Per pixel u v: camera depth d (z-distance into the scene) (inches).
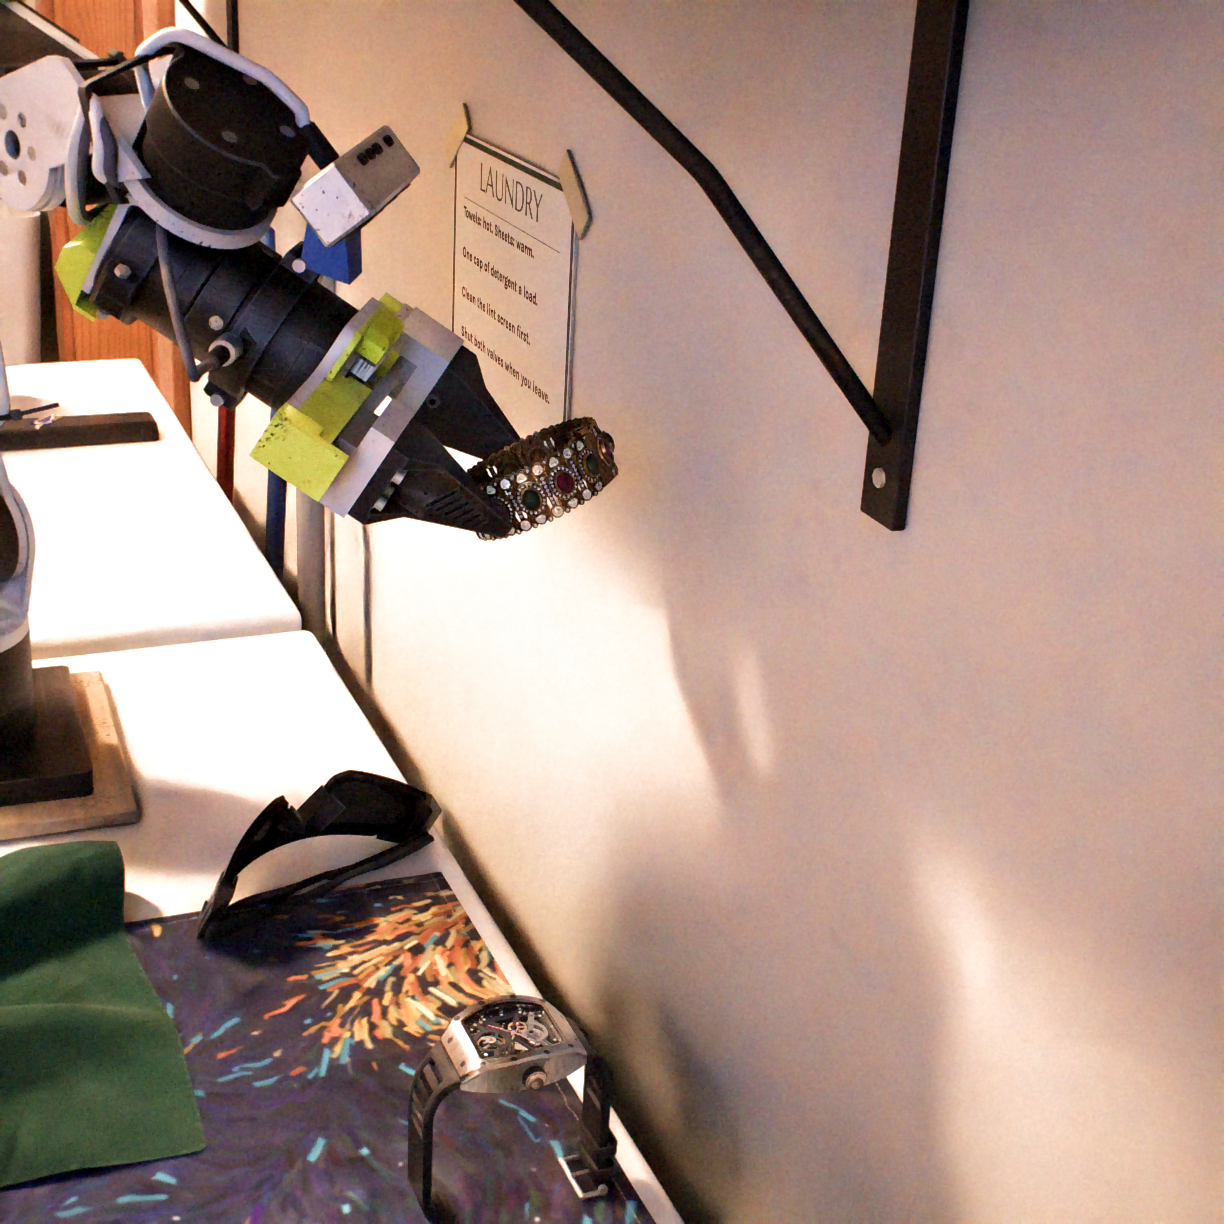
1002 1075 25.44
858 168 26.45
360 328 29.59
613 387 35.85
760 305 29.73
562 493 29.74
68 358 119.72
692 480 32.89
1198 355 20.20
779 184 28.71
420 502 29.29
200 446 80.09
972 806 25.43
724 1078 34.38
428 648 49.97
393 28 46.91
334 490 28.41
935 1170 27.44
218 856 37.56
